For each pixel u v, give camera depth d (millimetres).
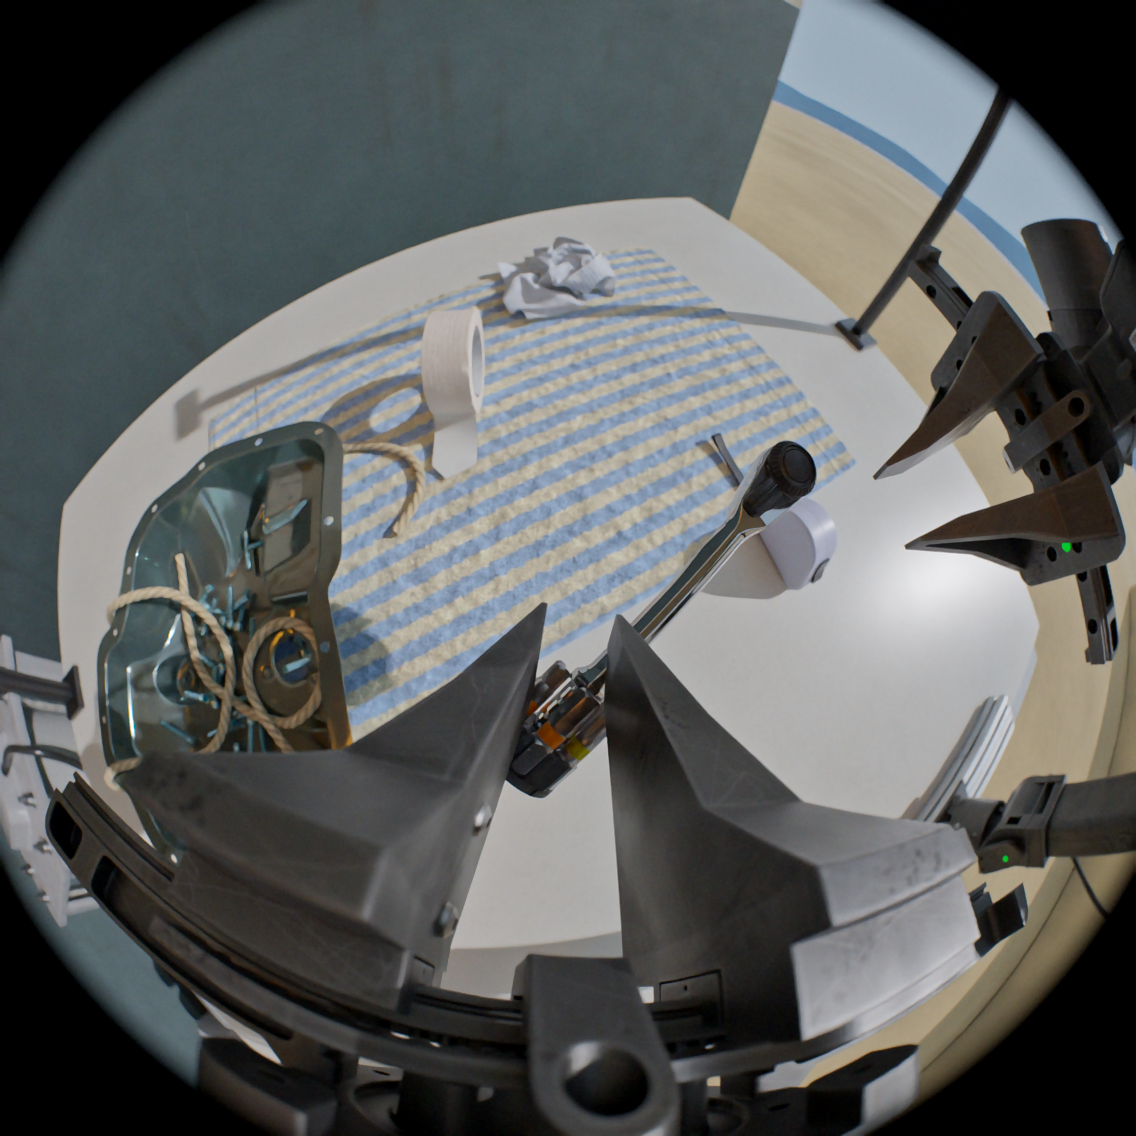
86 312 203
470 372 283
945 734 285
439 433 328
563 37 246
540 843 250
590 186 632
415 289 411
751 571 324
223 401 349
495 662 68
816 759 278
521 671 67
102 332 263
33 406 192
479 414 349
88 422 351
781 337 428
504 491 327
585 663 294
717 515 334
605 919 232
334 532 243
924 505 369
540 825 255
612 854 250
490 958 213
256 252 404
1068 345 53
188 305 384
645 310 411
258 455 261
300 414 341
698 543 324
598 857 249
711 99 435
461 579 302
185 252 297
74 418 312
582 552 315
